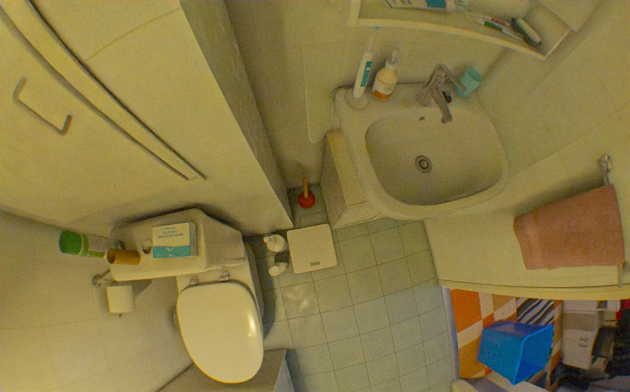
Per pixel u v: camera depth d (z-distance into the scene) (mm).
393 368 1061
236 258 739
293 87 555
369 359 1086
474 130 620
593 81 176
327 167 962
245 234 1189
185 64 167
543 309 1077
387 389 1016
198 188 455
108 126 181
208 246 524
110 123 182
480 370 998
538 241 431
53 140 145
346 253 1273
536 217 431
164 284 968
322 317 1168
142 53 135
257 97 560
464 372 1009
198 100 220
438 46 456
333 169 829
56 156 170
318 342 1124
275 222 1030
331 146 798
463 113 593
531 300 1116
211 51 191
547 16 209
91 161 219
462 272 958
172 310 959
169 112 220
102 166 241
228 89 255
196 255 488
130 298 585
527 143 485
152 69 156
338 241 1292
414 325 1140
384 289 1210
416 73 565
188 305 761
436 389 989
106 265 606
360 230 1310
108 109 165
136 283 756
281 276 1235
